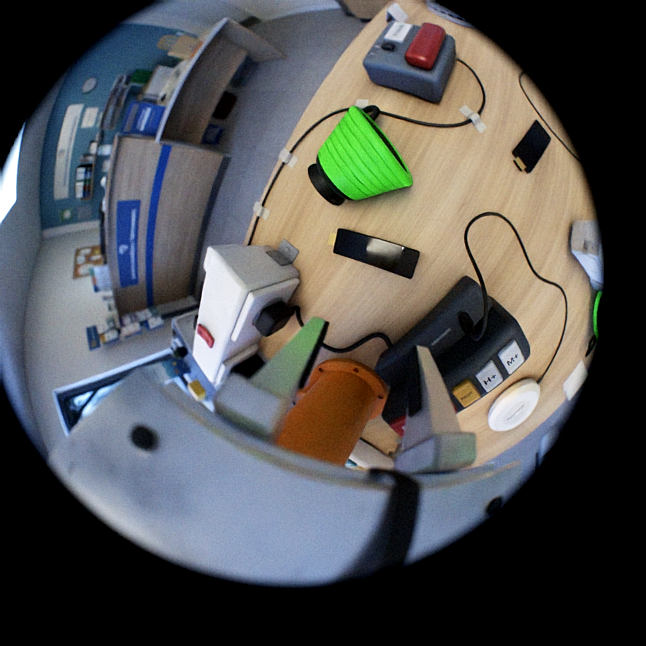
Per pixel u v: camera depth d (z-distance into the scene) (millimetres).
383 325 204
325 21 542
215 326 231
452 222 140
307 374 57
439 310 142
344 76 153
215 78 957
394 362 163
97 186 1770
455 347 120
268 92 1113
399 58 77
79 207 1620
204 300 236
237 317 205
